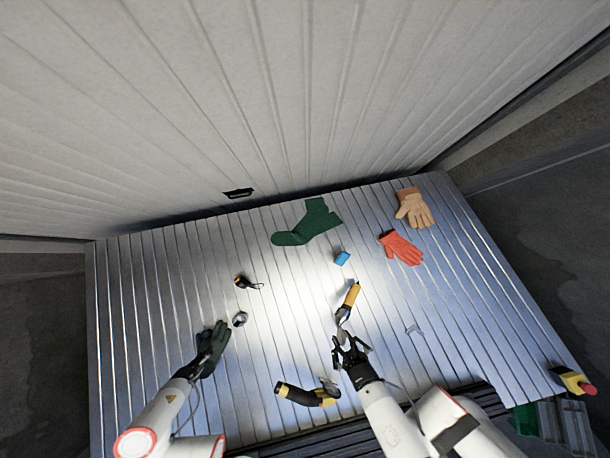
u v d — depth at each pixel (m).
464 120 0.740
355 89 0.481
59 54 0.296
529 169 0.982
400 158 0.976
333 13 0.316
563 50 0.496
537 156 0.758
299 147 0.686
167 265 0.825
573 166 0.961
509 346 0.723
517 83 0.587
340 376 0.699
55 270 1.064
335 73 0.426
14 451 0.984
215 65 0.364
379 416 0.376
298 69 0.399
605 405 1.168
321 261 0.823
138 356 0.723
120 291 0.793
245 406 0.675
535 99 0.652
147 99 0.395
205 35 0.314
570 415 1.170
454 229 0.861
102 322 0.759
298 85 0.436
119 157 0.547
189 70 0.357
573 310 1.160
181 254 0.837
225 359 0.728
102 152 0.514
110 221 1.008
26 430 1.040
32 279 1.163
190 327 0.753
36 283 1.268
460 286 0.788
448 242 0.845
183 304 0.776
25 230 0.899
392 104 0.574
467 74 0.515
